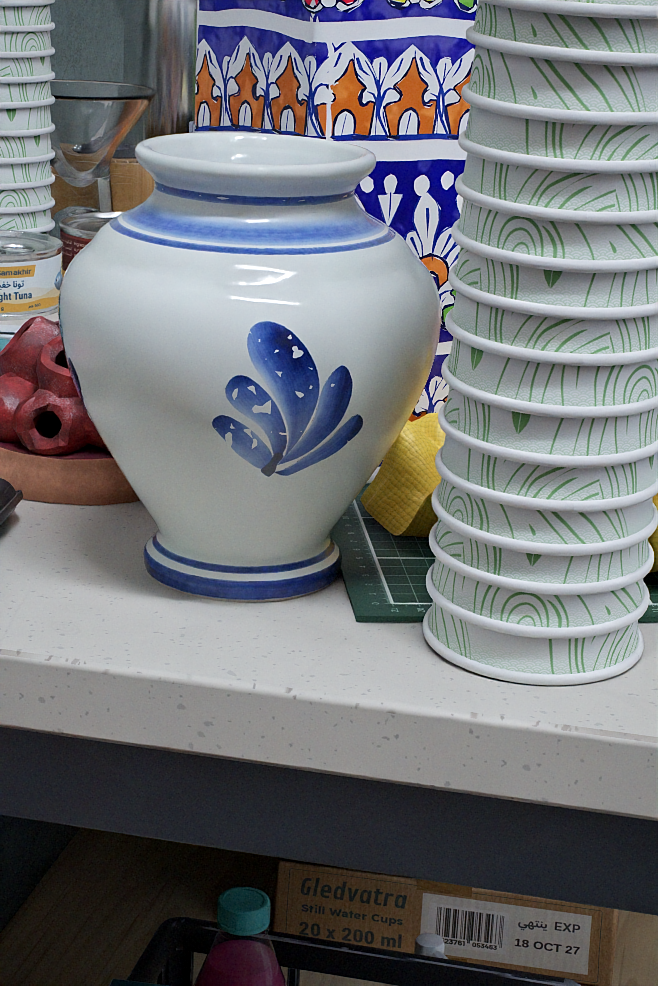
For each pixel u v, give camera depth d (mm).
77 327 682
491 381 627
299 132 798
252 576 714
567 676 653
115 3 1845
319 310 655
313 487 693
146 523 798
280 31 800
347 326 659
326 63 782
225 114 843
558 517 634
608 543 640
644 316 613
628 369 621
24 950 1664
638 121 586
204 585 715
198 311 652
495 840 671
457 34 815
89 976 1629
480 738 630
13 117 1195
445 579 667
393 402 688
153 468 691
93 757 698
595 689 653
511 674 654
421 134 818
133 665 655
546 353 613
